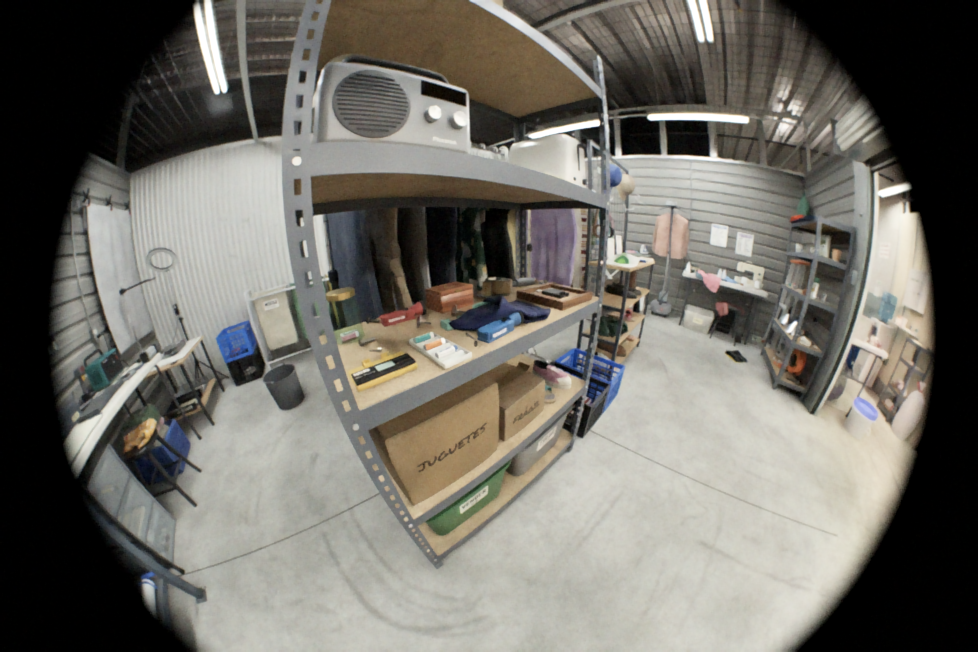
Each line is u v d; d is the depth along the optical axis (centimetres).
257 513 68.0
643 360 205.5
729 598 29.6
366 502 91.0
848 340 61.4
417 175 42.1
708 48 77.5
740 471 82.0
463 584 60.6
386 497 41.4
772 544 38.2
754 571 33.2
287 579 45.7
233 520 58.4
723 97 142.8
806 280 131.7
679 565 52.7
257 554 49.5
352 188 43.4
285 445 114.0
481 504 80.2
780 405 114.6
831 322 84.9
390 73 22.8
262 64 84.2
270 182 162.3
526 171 43.9
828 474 44.9
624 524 77.7
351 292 53.3
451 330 62.3
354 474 105.1
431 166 30.8
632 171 299.7
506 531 82.3
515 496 89.0
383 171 26.5
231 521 57.3
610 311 334.8
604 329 169.1
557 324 68.6
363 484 100.2
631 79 186.2
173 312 118.1
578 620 44.2
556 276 173.6
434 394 44.0
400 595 53.7
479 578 63.1
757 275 197.0
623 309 150.4
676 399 150.2
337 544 68.2
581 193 60.2
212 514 54.6
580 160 65.5
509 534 80.9
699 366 186.7
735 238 223.9
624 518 80.5
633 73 166.5
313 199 44.4
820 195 86.5
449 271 99.9
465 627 44.7
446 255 97.4
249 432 116.1
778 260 182.7
